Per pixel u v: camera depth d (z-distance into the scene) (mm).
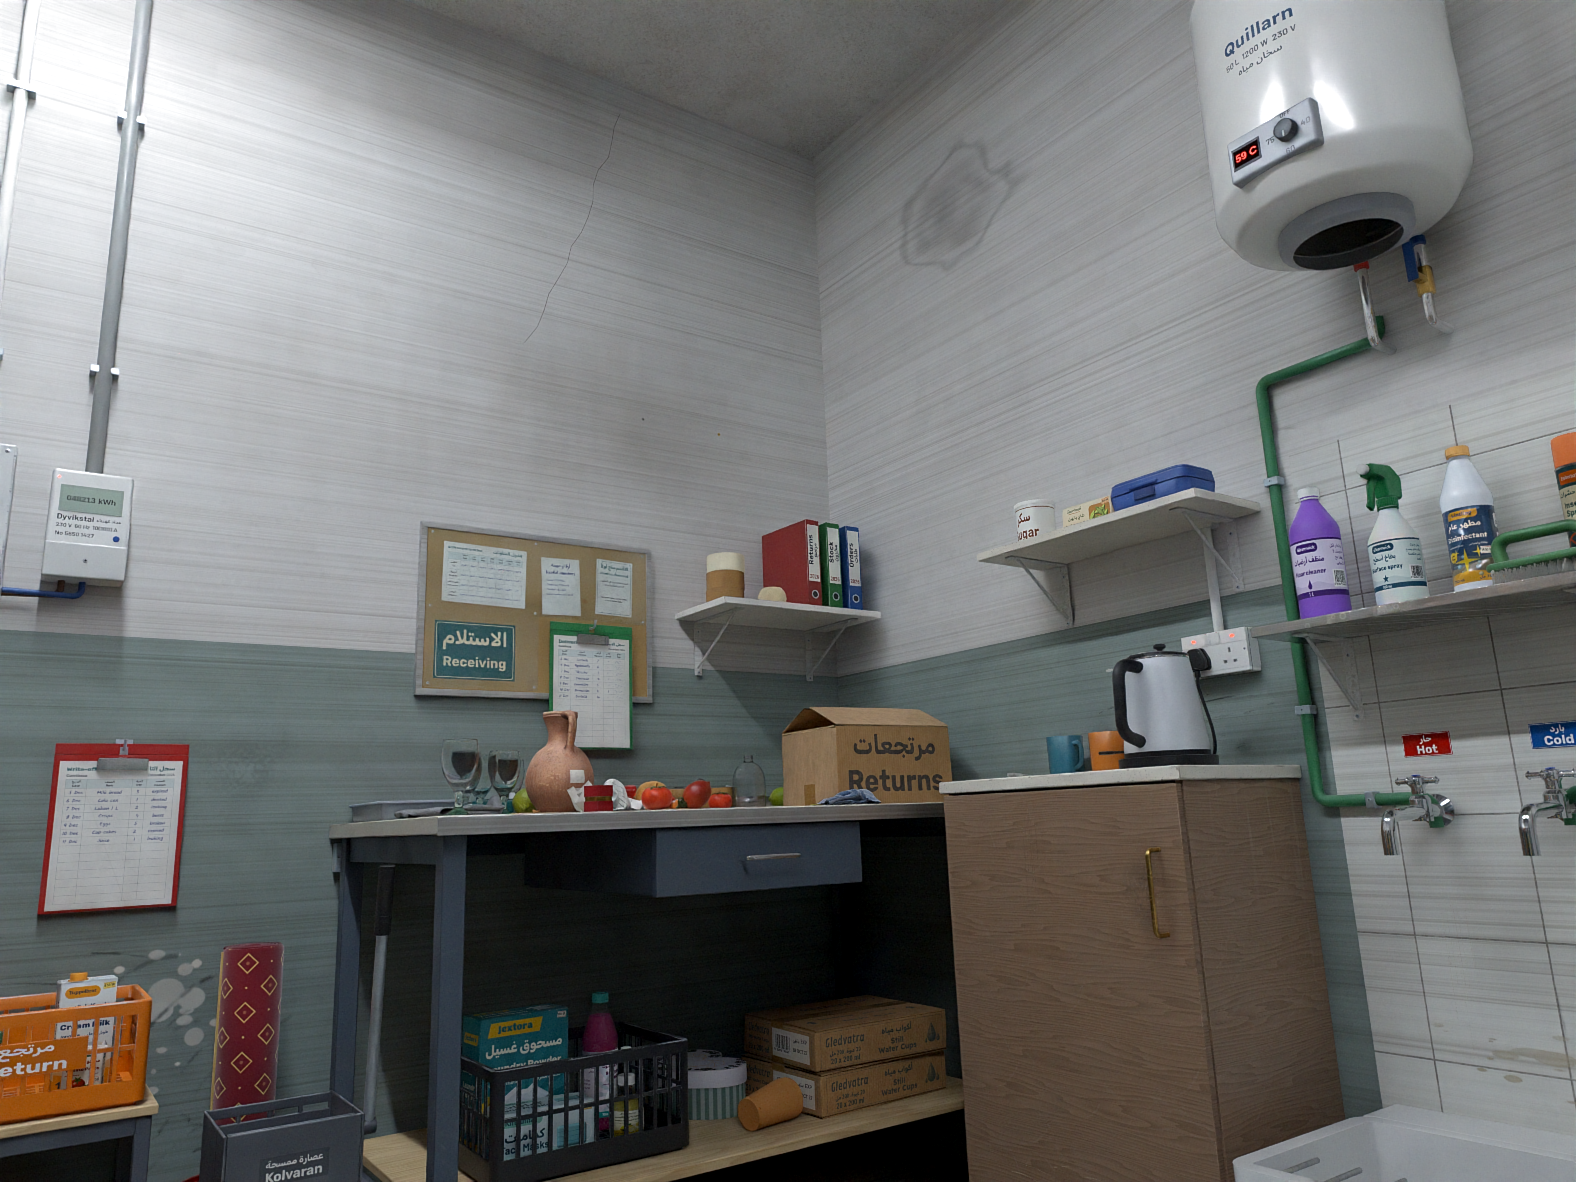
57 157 2326
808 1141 2144
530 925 2581
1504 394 1827
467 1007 2461
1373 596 1974
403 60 2843
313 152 2654
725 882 2064
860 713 2650
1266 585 2152
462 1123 2019
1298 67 1755
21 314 2230
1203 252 2346
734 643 3074
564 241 3016
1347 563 2019
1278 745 2099
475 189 2889
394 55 2831
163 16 2513
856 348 3342
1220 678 2215
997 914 2145
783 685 3142
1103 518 2220
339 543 2504
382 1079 2331
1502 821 1769
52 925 2058
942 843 2829
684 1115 2102
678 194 3282
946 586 2910
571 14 2954
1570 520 1588
